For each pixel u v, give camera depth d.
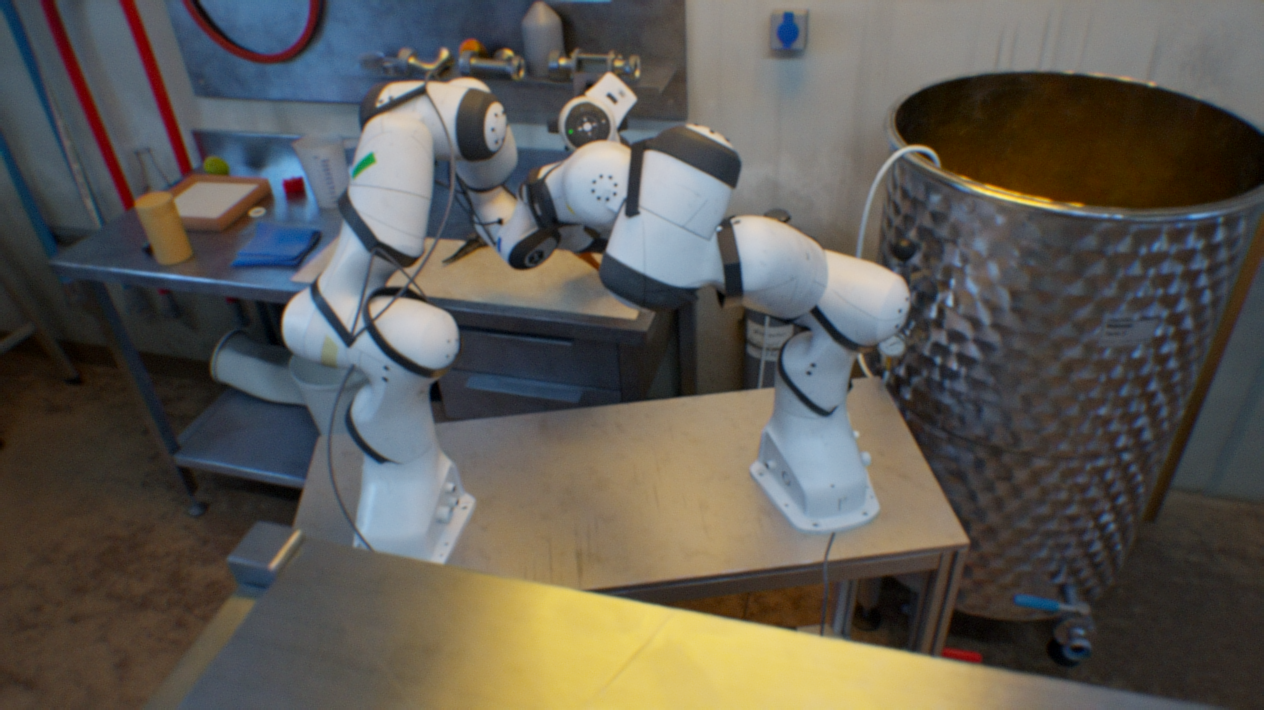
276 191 2.348
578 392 1.907
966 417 1.589
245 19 2.239
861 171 2.056
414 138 1.169
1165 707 0.373
